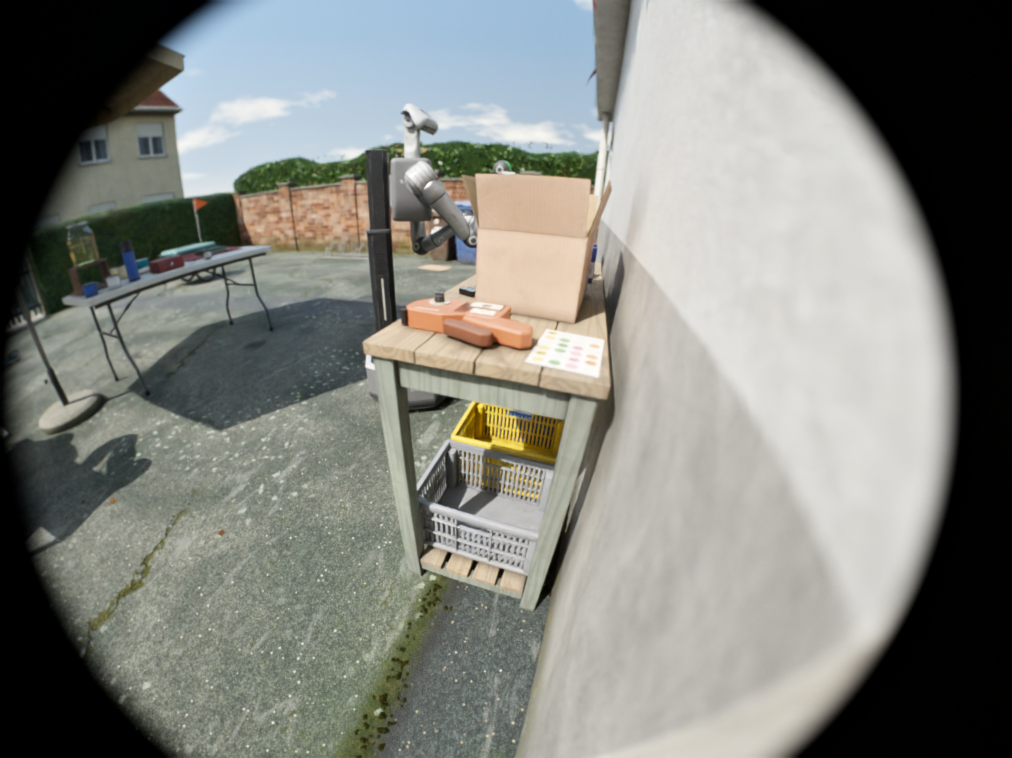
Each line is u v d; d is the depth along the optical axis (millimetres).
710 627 131
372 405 1838
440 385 622
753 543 121
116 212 4518
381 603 924
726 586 131
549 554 757
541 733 422
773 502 114
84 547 858
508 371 537
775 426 125
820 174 96
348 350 2451
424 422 1726
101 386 1861
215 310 3343
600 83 2650
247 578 931
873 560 58
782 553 100
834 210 90
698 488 192
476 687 738
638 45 850
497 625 889
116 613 707
